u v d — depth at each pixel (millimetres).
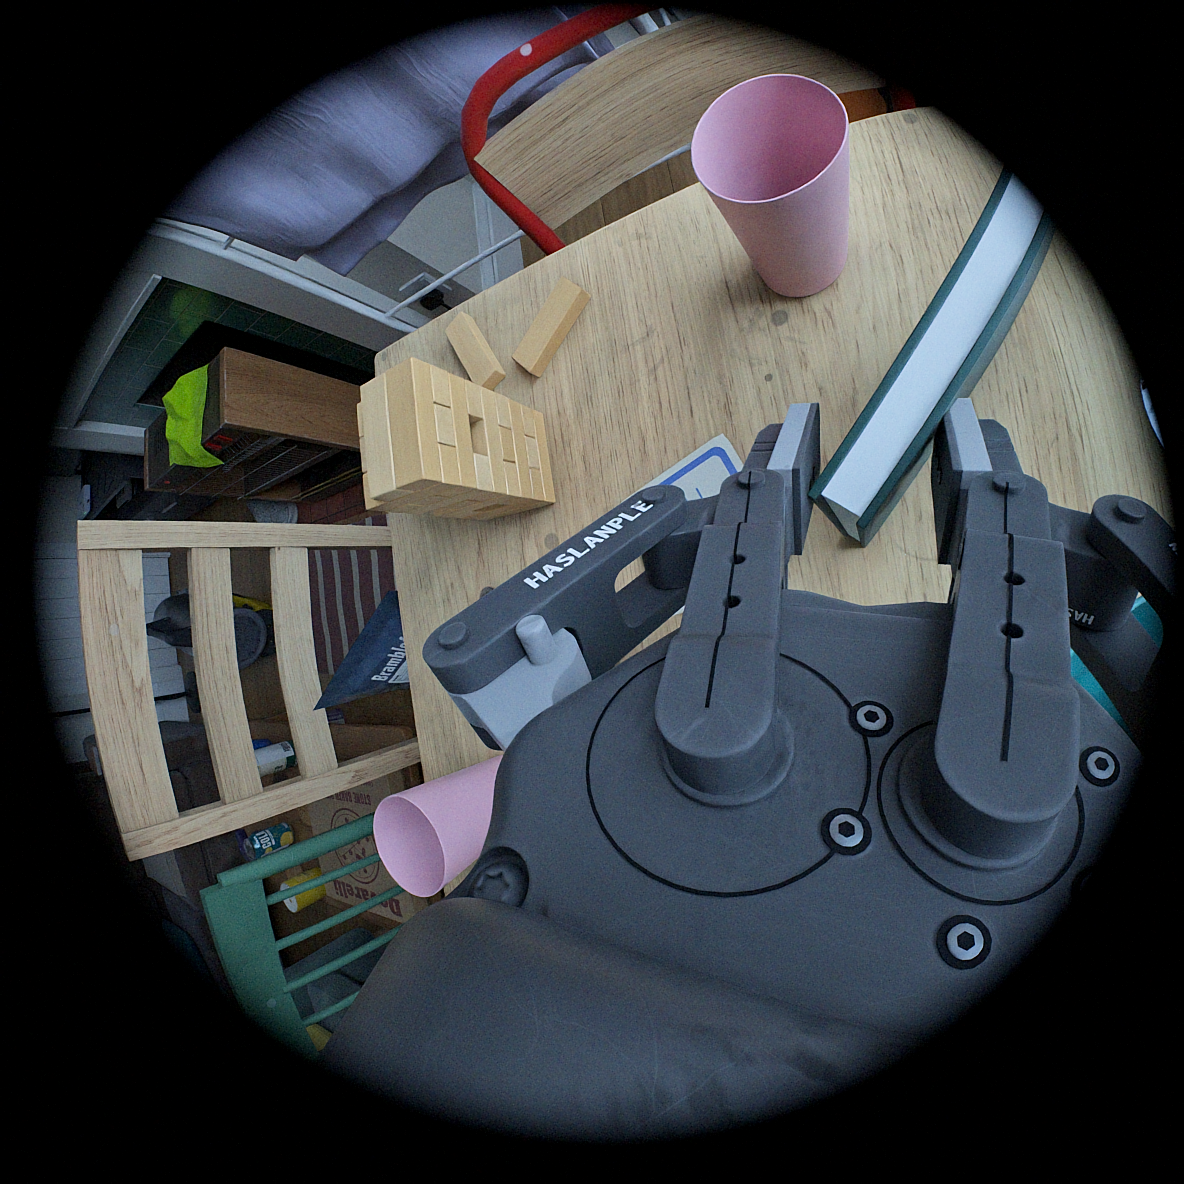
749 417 322
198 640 593
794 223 220
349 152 415
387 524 1594
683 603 108
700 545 76
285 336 1143
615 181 443
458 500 340
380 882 962
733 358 326
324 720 712
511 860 54
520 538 414
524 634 78
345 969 1389
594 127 379
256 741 1195
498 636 79
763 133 234
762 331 316
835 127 206
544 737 63
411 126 403
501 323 418
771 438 119
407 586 482
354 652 547
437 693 466
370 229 551
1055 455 241
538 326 382
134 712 522
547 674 80
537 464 381
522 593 87
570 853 50
